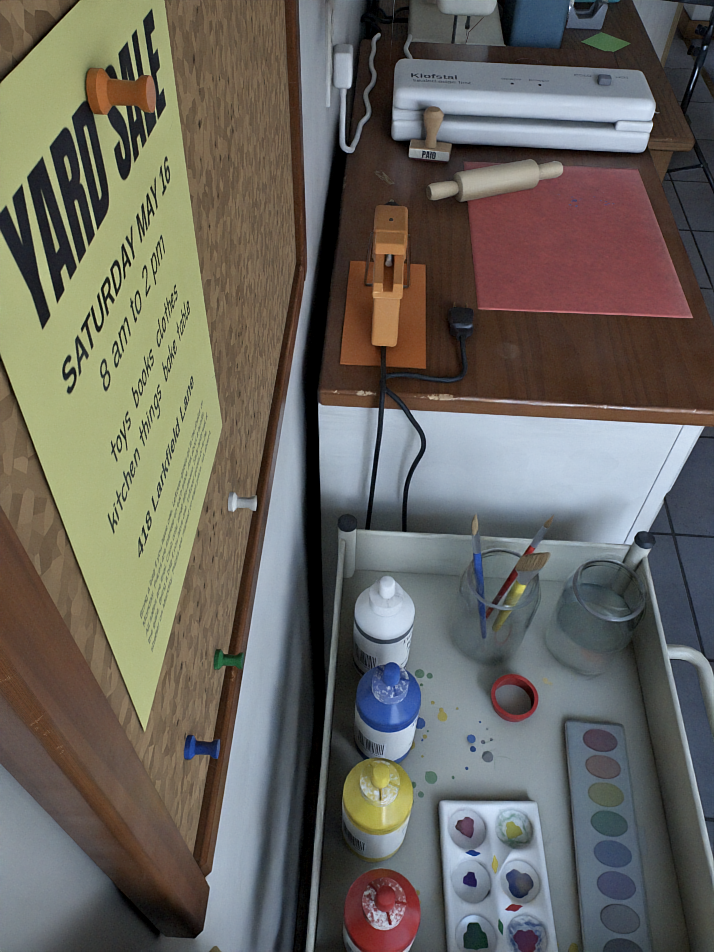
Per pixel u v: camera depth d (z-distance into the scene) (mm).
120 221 186
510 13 1593
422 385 752
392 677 626
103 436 183
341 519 795
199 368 279
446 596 850
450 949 628
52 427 154
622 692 784
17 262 134
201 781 328
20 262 135
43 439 150
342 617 830
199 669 311
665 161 1450
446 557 842
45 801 180
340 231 913
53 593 161
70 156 154
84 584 178
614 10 1780
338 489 873
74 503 168
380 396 736
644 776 732
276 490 635
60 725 153
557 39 1601
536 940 641
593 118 1011
